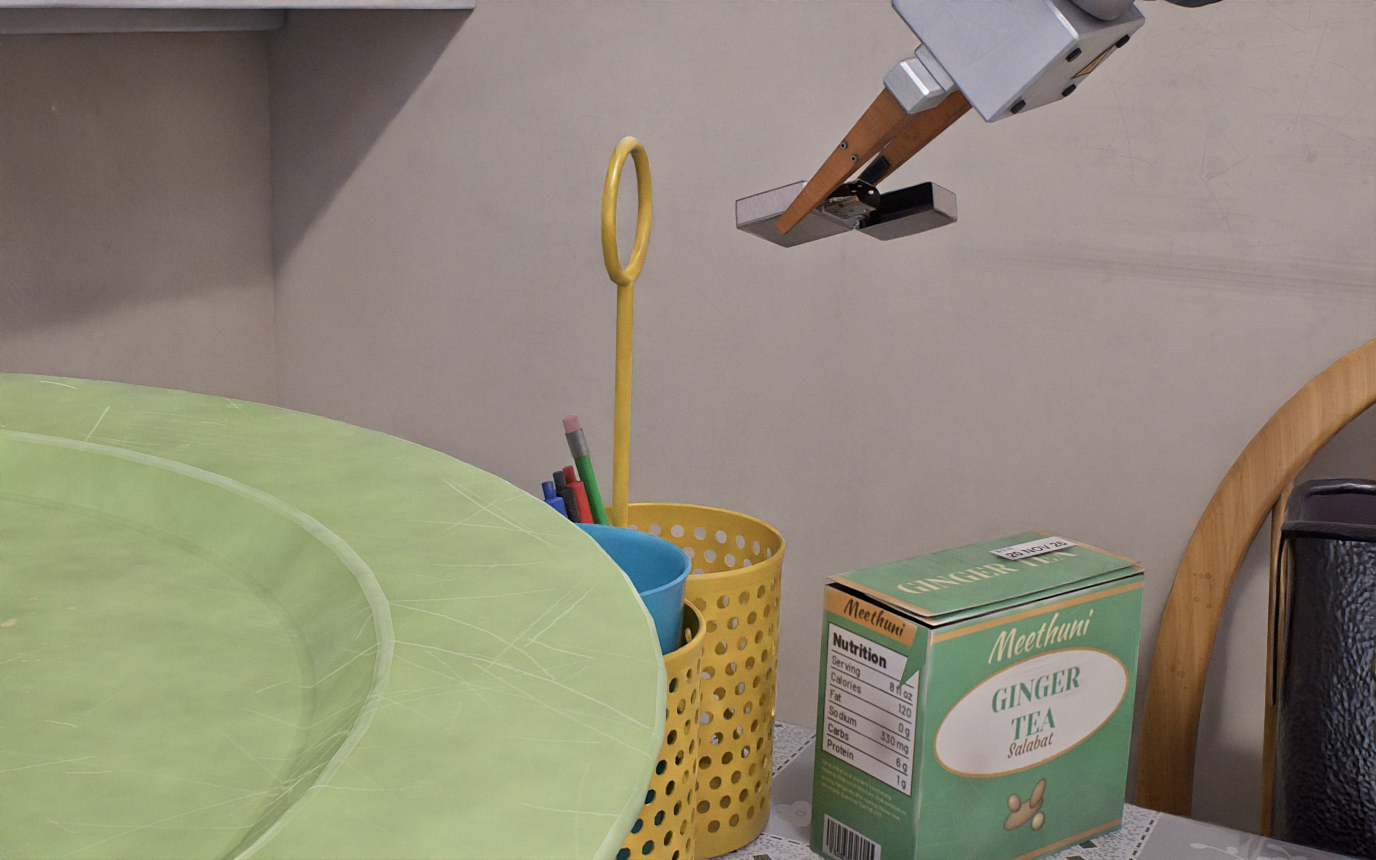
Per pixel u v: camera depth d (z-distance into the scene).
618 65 1.276
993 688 0.682
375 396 1.425
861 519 1.277
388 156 1.371
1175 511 1.183
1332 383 1.044
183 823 0.216
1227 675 1.194
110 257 1.262
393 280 1.394
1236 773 1.206
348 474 0.328
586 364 1.341
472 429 1.395
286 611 0.286
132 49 1.254
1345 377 1.040
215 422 0.361
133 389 0.383
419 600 0.266
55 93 1.192
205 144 1.340
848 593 0.707
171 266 1.323
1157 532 1.191
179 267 1.332
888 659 0.674
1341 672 0.860
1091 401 1.190
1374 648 0.854
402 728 0.220
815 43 1.213
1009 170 1.178
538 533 0.294
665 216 1.287
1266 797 1.077
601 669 0.237
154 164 1.291
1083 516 1.210
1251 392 1.146
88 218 1.236
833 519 1.286
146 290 1.301
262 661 0.267
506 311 1.359
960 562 0.721
